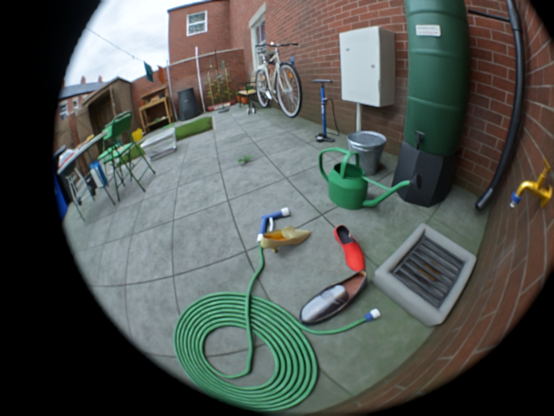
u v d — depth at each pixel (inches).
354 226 32.43
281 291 20.89
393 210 34.93
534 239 3.71
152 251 22.53
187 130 105.19
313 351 11.51
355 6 45.46
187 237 28.75
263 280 22.52
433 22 18.66
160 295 14.18
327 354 11.18
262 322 15.67
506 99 19.95
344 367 8.88
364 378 6.48
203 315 14.06
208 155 66.71
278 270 24.45
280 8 84.12
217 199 41.22
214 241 29.00
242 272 23.51
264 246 25.24
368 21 44.82
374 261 24.73
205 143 80.54
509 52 14.22
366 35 39.80
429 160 30.40
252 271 23.92
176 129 116.30
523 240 5.64
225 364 7.24
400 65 43.25
